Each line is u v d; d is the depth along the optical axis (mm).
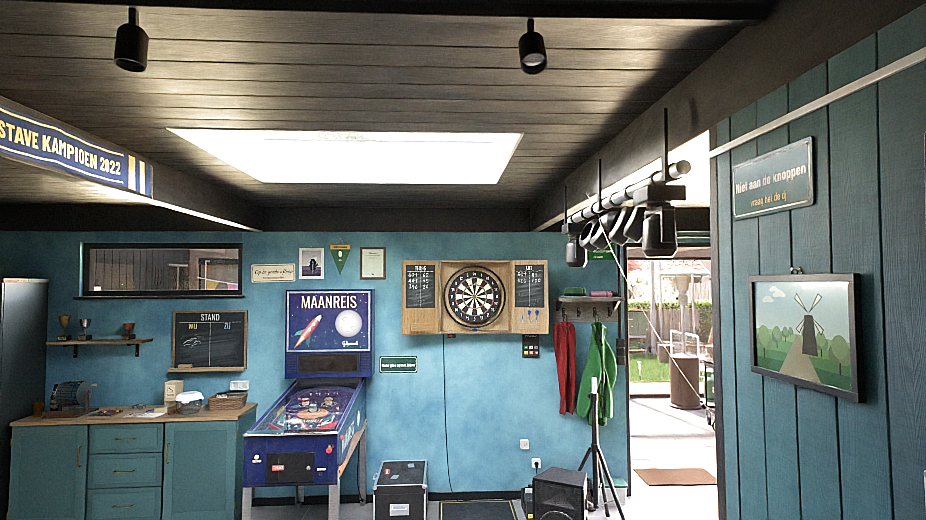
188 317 4557
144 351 4541
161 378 4539
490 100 1926
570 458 4687
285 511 4425
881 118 951
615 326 4752
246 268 4609
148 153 2709
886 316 940
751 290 1304
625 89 1827
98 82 1763
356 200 4250
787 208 1190
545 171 3161
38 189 3750
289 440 3315
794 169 1167
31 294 4331
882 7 965
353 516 4316
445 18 1268
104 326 4533
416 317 4481
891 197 930
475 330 4574
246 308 4596
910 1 910
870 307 975
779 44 1247
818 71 1106
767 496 1285
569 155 2768
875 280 963
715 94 1530
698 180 3479
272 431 3339
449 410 4650
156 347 4547
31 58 1582
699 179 3445
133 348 4537
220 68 1640
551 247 4750
